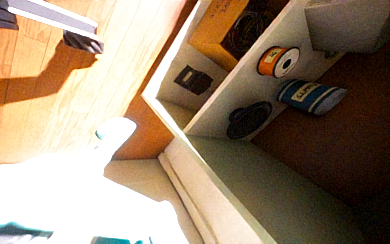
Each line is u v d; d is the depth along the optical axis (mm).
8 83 435
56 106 541
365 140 403
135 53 548
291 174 436
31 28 384
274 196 253
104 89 584
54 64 456
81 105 583
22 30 379
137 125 804
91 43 400
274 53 268
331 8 230
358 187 389
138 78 621
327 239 203
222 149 366
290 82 398
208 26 435
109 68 540
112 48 502
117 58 530
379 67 423
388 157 368
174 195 862
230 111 377
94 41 422
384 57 421
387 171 363
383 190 360
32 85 465
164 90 607
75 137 668
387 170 364
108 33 469
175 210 766
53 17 230
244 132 402
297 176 446
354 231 265
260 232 168
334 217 283
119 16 453
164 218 53
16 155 593
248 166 335
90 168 71
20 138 556
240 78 303
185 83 558
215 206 695
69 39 378
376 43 259
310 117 507
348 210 360
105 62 520
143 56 570
